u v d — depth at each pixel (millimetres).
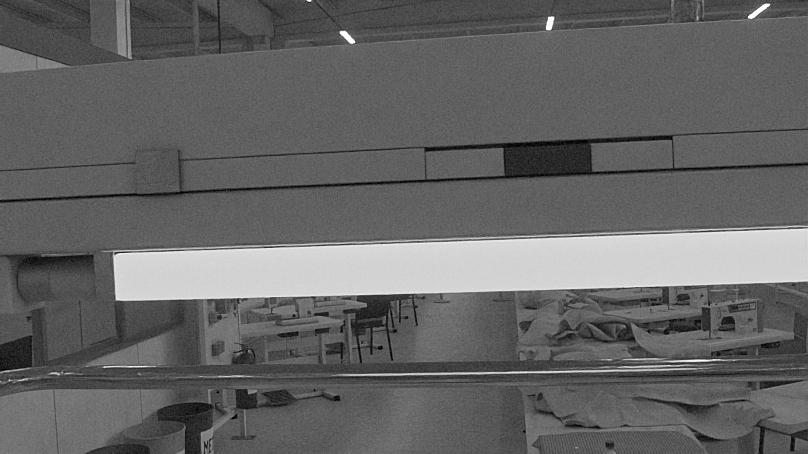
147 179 404
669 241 388
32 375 802
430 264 400
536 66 378
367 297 9111
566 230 380
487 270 396
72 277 426
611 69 374
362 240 394
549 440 3468
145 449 4442
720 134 368
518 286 400
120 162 408
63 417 4250
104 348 4841
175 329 5765
